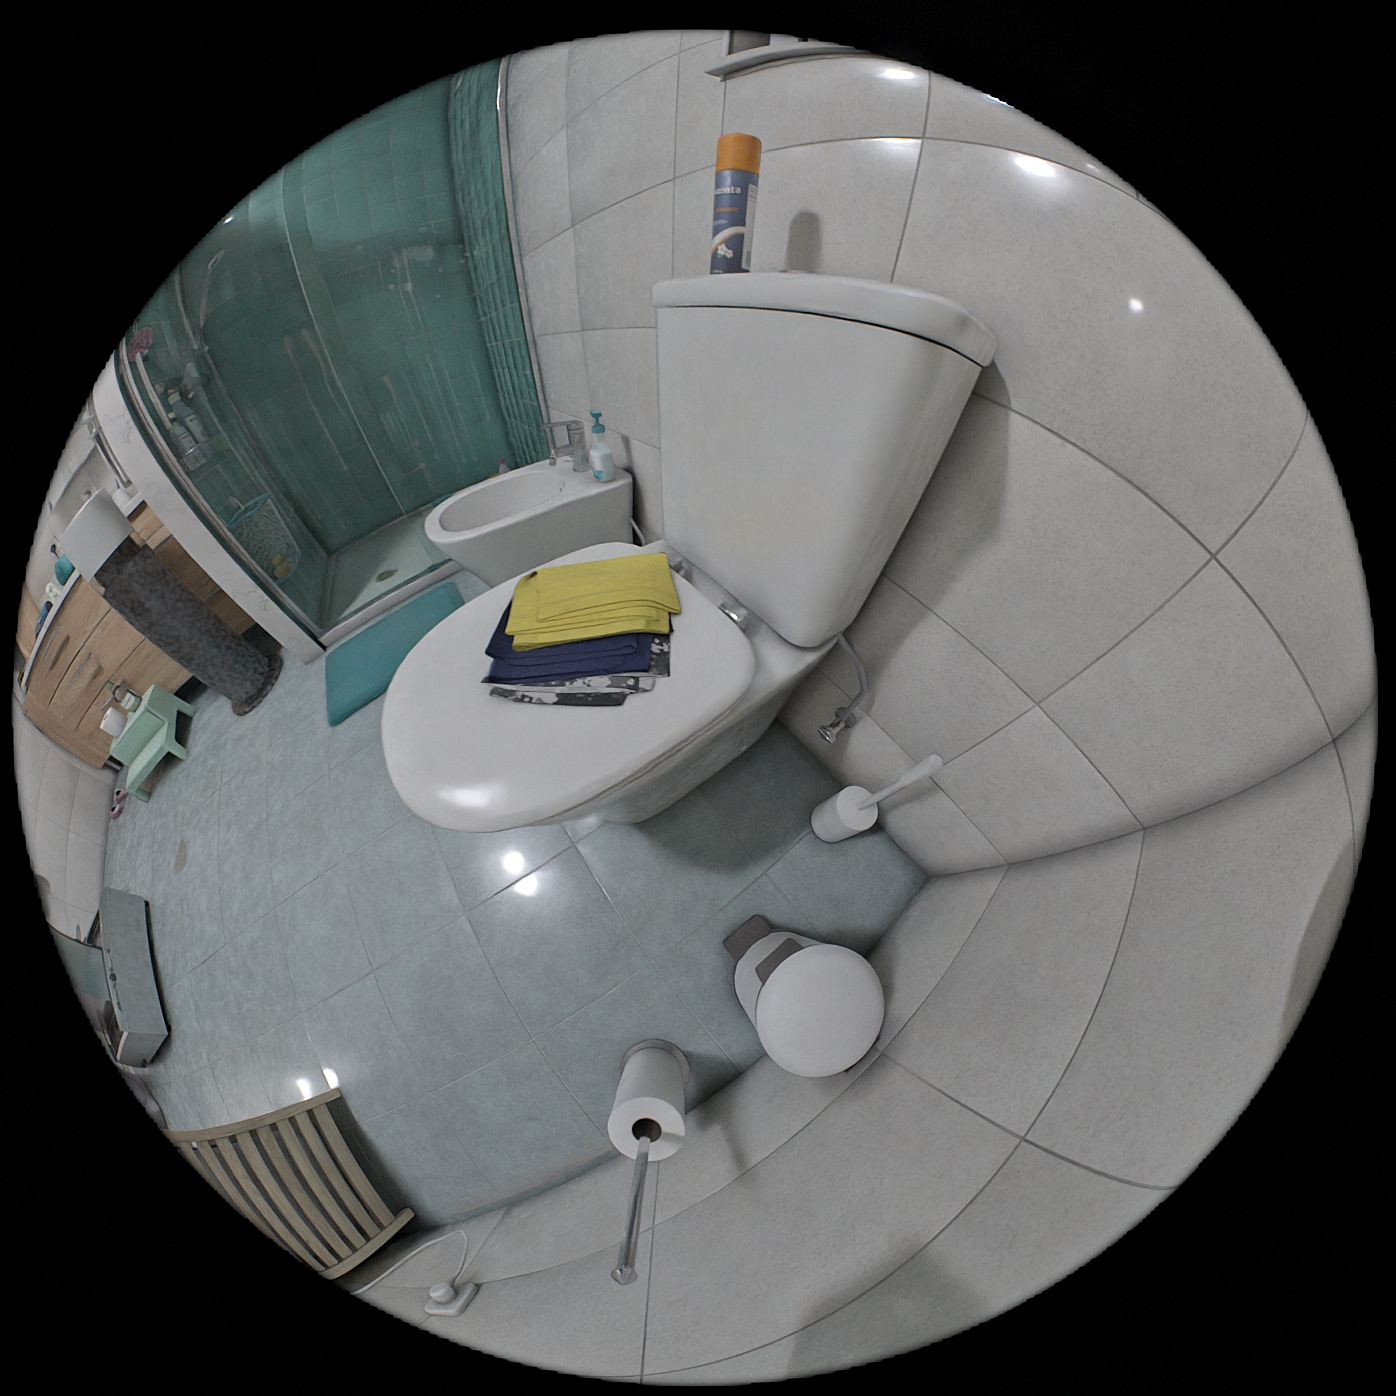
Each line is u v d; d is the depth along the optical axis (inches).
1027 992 8.93
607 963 22.30
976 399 8.28
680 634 15.43
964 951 14.59
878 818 28.35
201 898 17.09
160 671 22.55
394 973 19.48
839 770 29.92
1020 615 11.59
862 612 19.25
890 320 5.34
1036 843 15.18
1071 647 10.16
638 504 33.26
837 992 13.51
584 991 21.02
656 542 22.61
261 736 29.35
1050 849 14.40
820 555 12.60
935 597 14.81
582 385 27.64
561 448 27.88
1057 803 13.25
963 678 15.64
